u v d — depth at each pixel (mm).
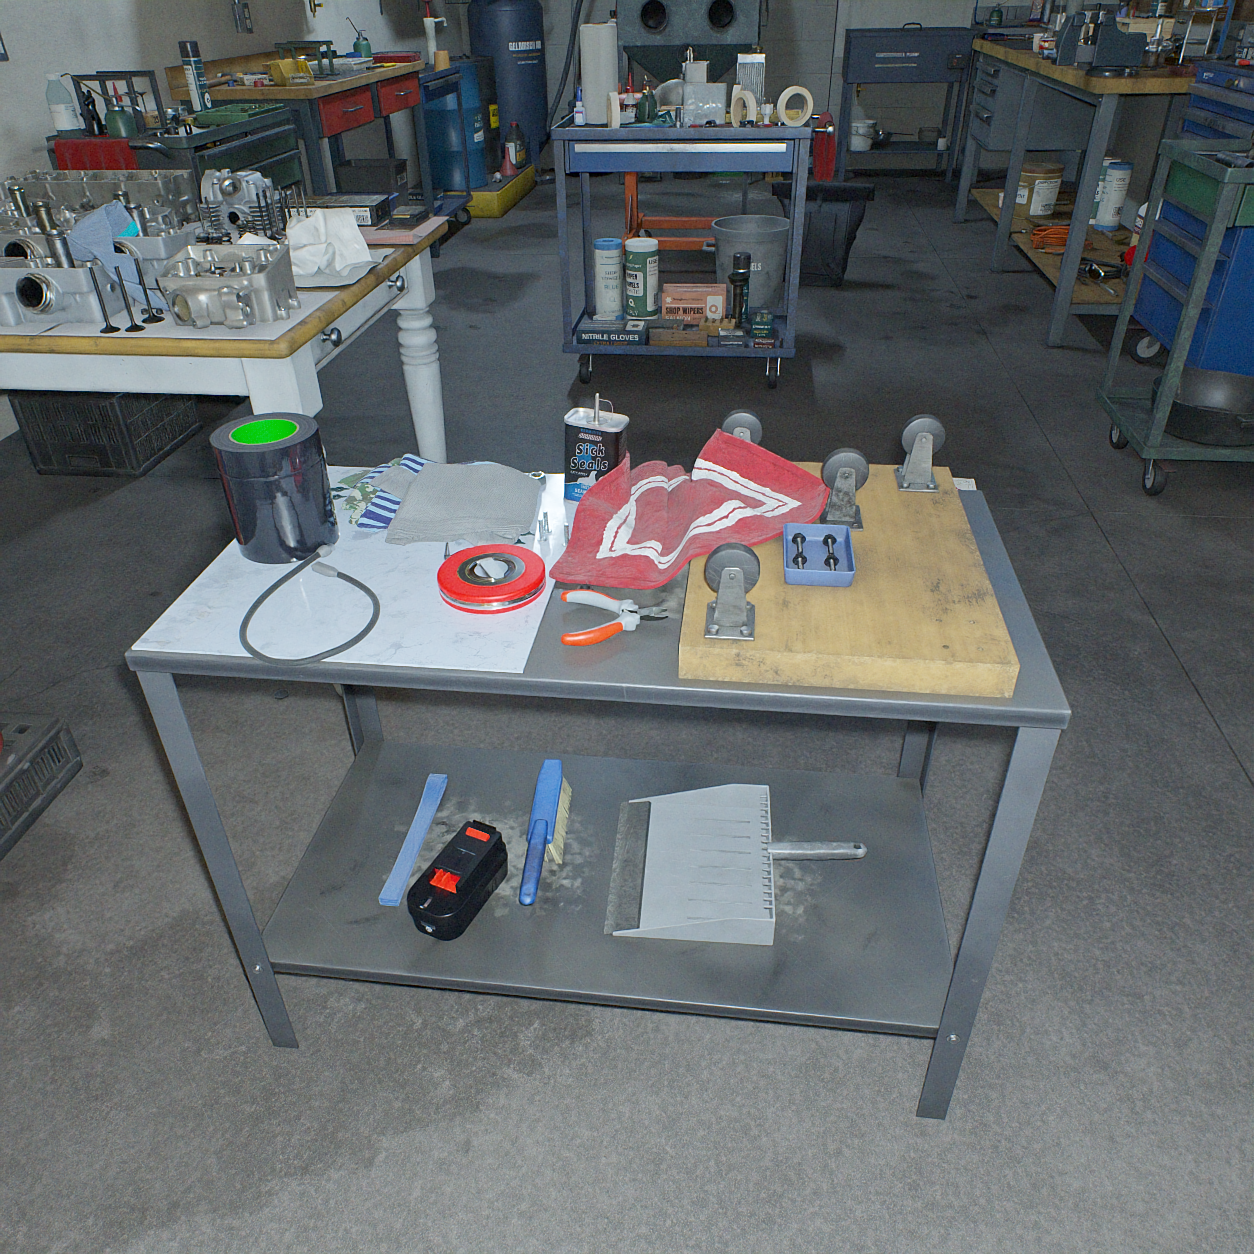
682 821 1417
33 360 1658
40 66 2978
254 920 1184
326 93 3653
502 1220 1140
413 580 1064
